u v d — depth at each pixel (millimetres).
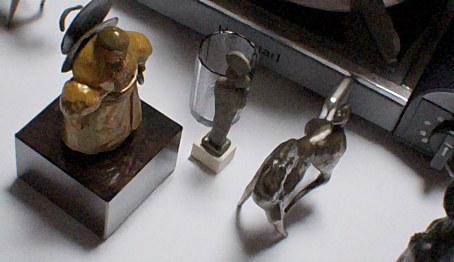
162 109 654
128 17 707
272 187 504
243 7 662
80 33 518
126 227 588
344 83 615
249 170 633
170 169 614
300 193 584
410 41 672
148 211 598
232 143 627
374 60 652
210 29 682
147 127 580
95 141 541
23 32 680
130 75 506
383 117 653
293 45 649
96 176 550
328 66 648
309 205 622
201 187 617
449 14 696
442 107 616
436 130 625
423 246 428
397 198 638
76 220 585
